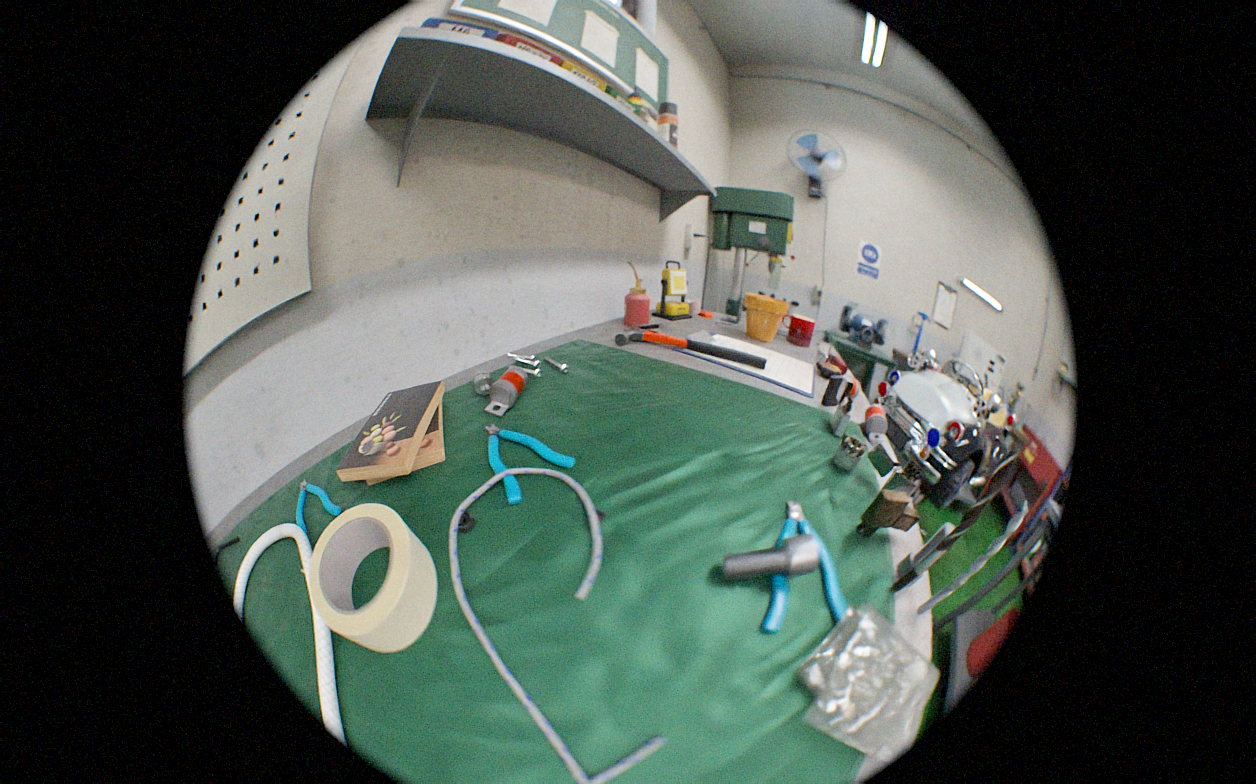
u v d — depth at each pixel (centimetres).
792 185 120.5
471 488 20.1
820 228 124.8
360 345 24.2
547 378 40.6
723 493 21.6
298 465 14.1
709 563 15.6
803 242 137.2
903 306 106.9
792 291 158.0
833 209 111.8
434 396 27.7
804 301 155.6
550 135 35.6
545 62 12.4
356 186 13.0
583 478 22.8
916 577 7.6
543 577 14.2
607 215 61.8
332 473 16.0
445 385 37.3
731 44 51.5
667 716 6.2
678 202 76.8
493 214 36.3
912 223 74.8
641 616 12.3
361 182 13.4
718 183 125.6
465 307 39.5
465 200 30.4
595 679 8.4
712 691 7.4
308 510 10.5
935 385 41.5
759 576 14.2
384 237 21.6
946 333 85.9
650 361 48.9
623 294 81.5
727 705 6.4
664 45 36.0
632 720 6.1
